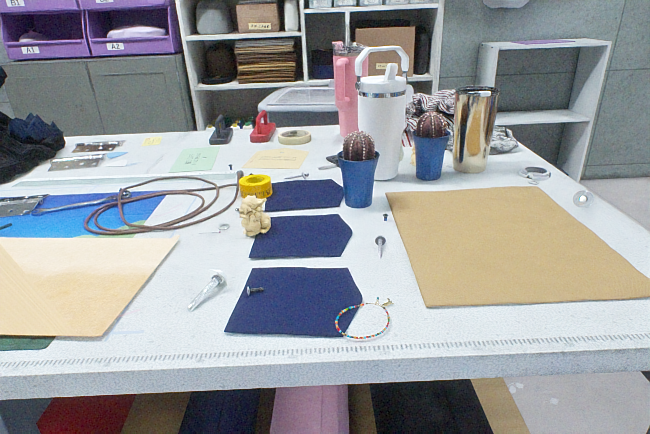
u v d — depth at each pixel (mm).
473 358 466
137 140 1287
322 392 989
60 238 736
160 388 476
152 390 477
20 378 465
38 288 600
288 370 468
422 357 464
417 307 539
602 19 2521
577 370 477
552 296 545
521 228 706
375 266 626
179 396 1210
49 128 1203
